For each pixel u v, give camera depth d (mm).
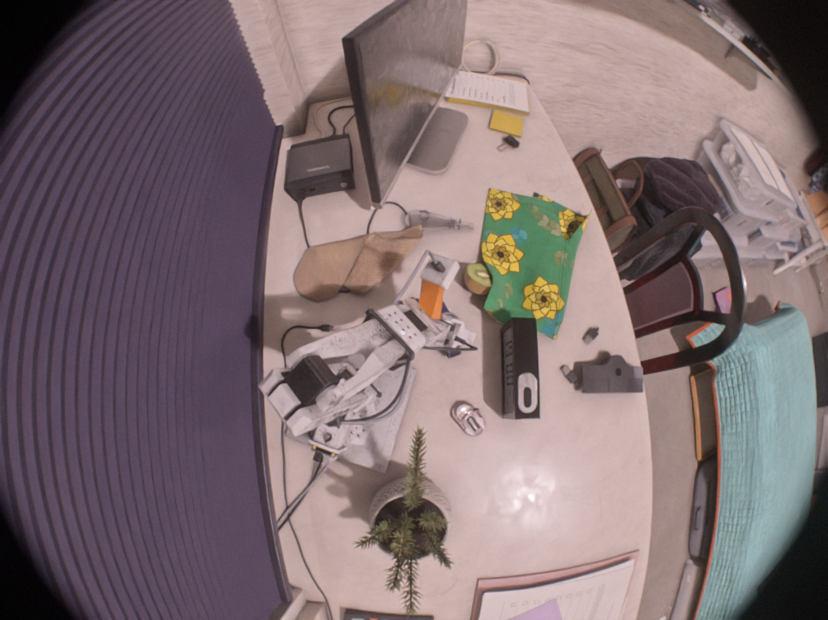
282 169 623
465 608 373
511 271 536
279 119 603
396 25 277
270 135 552
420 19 322
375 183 454
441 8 362
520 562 396
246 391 409
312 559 407
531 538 408
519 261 540
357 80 279
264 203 522
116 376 177
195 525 221
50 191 102
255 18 346
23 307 86
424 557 337
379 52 279
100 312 166
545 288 506
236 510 311
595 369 459
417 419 473
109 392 164
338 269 539
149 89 187
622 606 330
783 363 676
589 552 390
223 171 368
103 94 125
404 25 293
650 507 402
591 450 446
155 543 159
